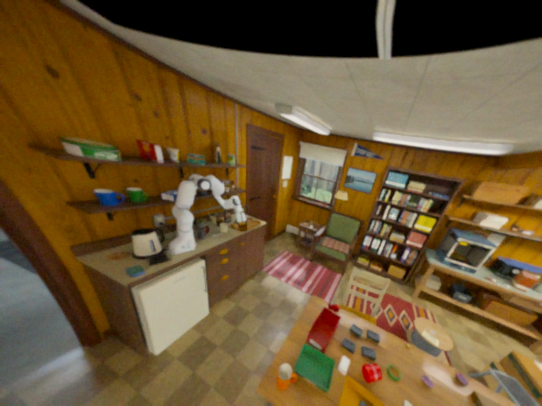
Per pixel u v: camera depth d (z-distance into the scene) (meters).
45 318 1.888
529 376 1.766
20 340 1.740
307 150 3.483
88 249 1.425
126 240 1.579
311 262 3.393
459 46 0.451
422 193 2.698
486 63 0.641
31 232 1.235
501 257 2.765
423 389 1.151
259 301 2.363
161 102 1.511
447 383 1.219
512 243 2.746
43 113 1.156
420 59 0.645
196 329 1.912
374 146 3.019
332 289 2.830
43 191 1.222
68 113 1.207
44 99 1.150
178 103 1.605
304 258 3.481
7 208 1.161
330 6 0.417
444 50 0.465
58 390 1.488
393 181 2.826
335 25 0.442
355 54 0.528
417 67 0.691
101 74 1.263
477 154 2.547
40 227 1.259
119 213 1.500
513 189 2.377
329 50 0.535
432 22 0.396
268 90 1.360
